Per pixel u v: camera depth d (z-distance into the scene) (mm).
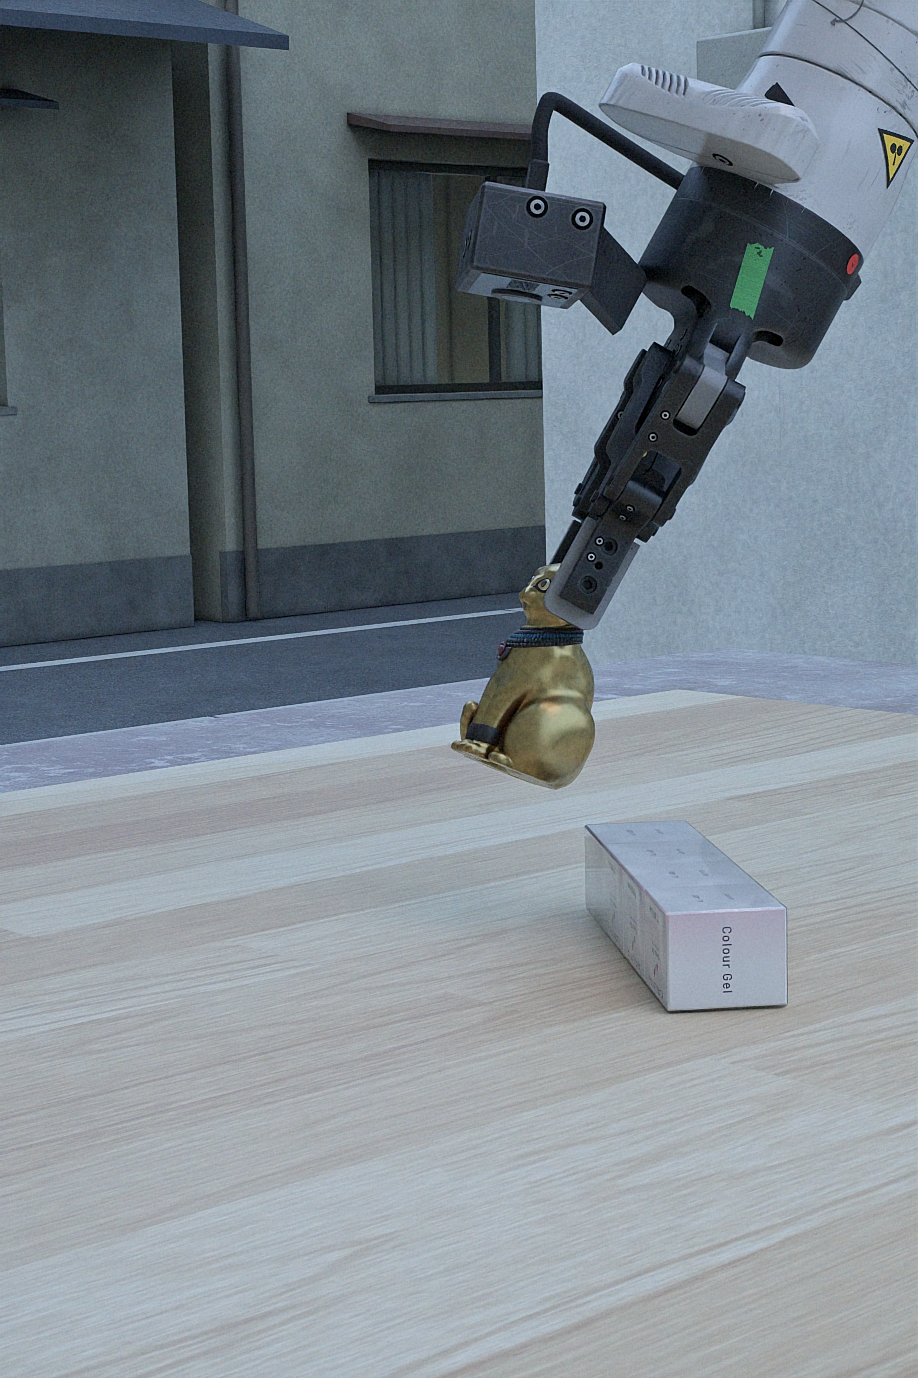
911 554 5115
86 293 10322
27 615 10240
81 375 10336
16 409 10128
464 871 1008
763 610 5435
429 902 950
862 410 5172
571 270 876
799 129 834
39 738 7518
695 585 5580
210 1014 790
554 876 993
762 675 1634
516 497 12104
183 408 10705
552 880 985
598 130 929
